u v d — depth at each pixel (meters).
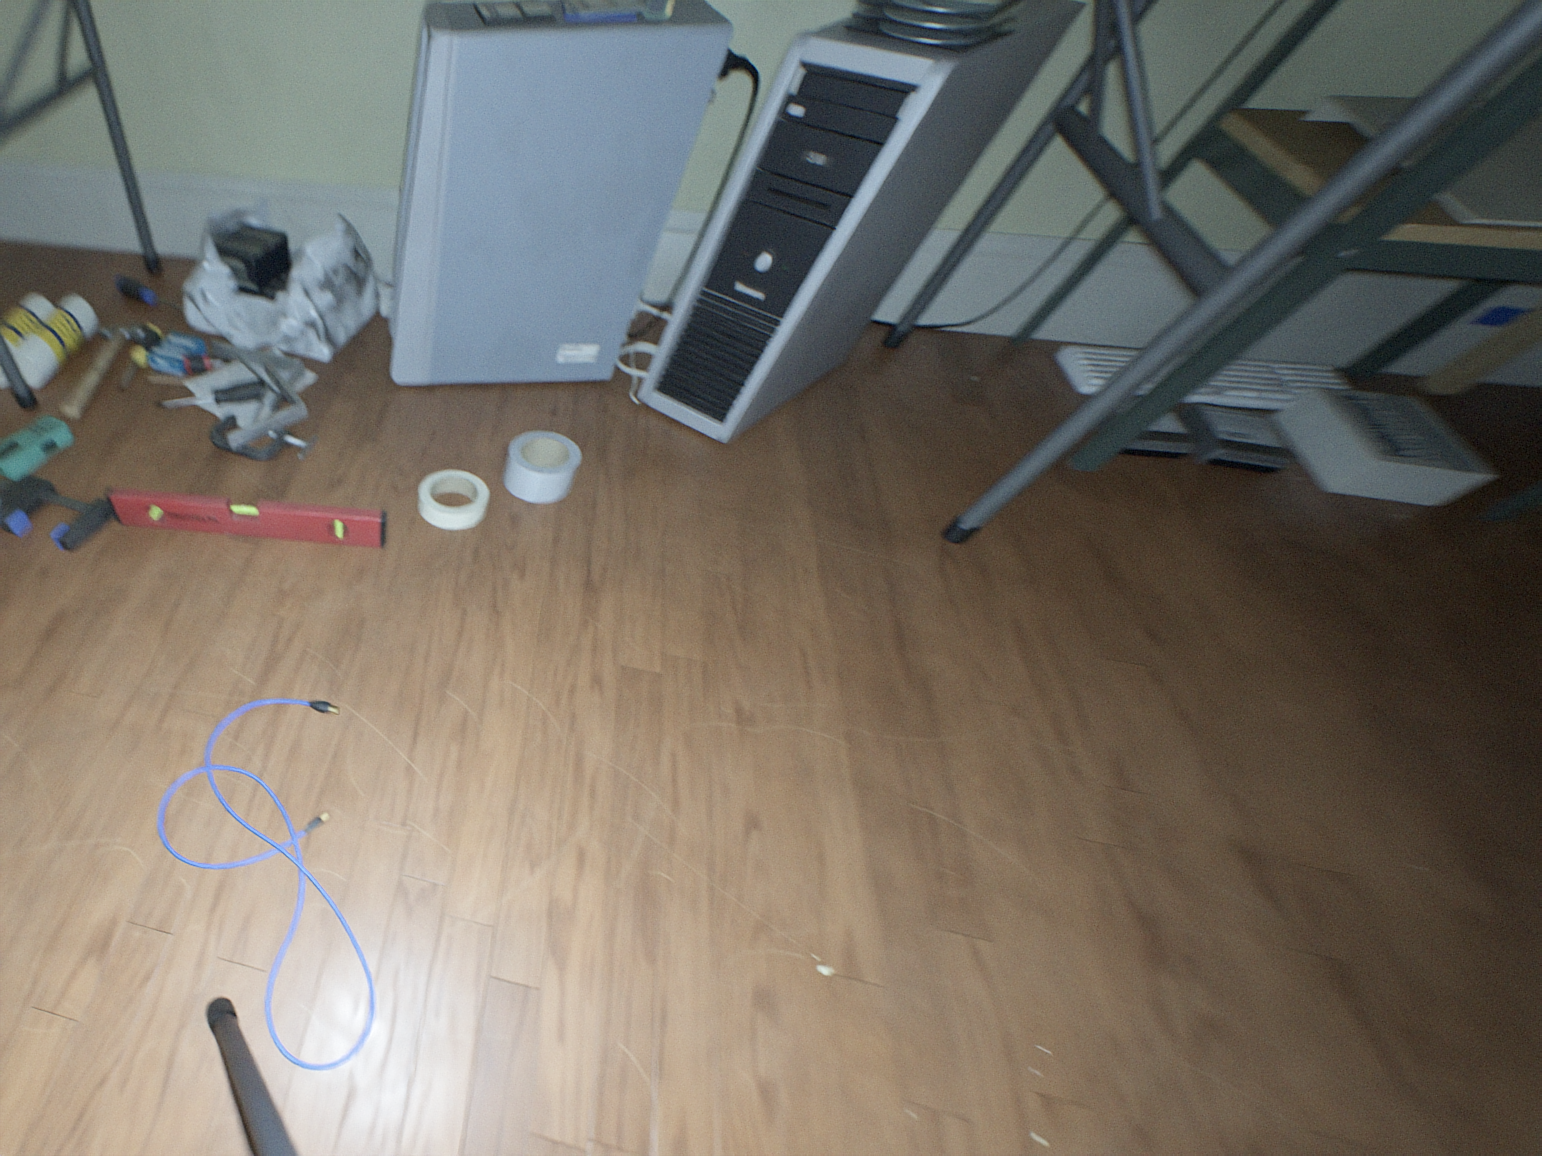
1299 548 0.815
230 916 0.599
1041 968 0.557
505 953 0.575
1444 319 0.925
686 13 0.713
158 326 1.187
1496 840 0.607
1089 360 1.011
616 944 0.577
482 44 0.700
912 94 0.624
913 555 0.826
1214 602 0.771
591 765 0.675
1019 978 0.553
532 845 0.629
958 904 0.588
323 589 0.820
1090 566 0.808
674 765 0.672
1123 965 0.557
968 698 0.707
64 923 0.599
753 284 0.813
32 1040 0.547
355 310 1.154
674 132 0.764
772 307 0.812
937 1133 0.496
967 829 0.626
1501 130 0.572
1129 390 0.642
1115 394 0.649
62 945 0.589
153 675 0.753
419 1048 0.536
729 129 0.976
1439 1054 0.515
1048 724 0.687
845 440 0.956
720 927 0.582
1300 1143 0.486
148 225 1.235
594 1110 0.509
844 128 0.671
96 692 0.742
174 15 1.026
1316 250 0.678
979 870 0.604
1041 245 0.993
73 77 0.985
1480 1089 0.502
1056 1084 0.511
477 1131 0.504
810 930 0.579
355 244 1.060
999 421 0.971
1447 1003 0.535
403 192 0.933
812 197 0.723
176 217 1.278
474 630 0.777
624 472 0.929
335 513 0.819
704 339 0.894
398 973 0.568
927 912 0.585
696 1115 0.506
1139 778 0.651
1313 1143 0.486
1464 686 0.699
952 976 0.555
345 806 0.656
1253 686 0.706
